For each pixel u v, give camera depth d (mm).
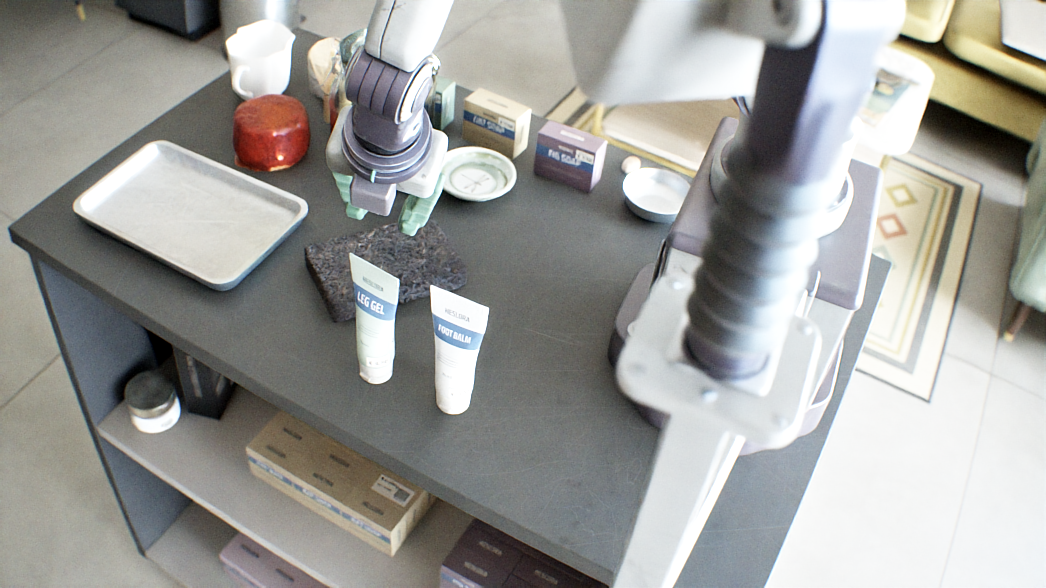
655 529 388
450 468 843
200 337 919
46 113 2501
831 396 950
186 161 1097
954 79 2673
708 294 301
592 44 280
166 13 2746
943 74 2683
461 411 888
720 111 2535
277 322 945
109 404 1263
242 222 1041
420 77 619
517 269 1037
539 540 807
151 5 2759
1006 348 2206
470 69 2834
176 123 1170
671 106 2523
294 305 964
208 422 1283
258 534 1167
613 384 934
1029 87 2529
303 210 1037
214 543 1517
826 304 751
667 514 379
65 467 1690
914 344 2175
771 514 839
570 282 1031
